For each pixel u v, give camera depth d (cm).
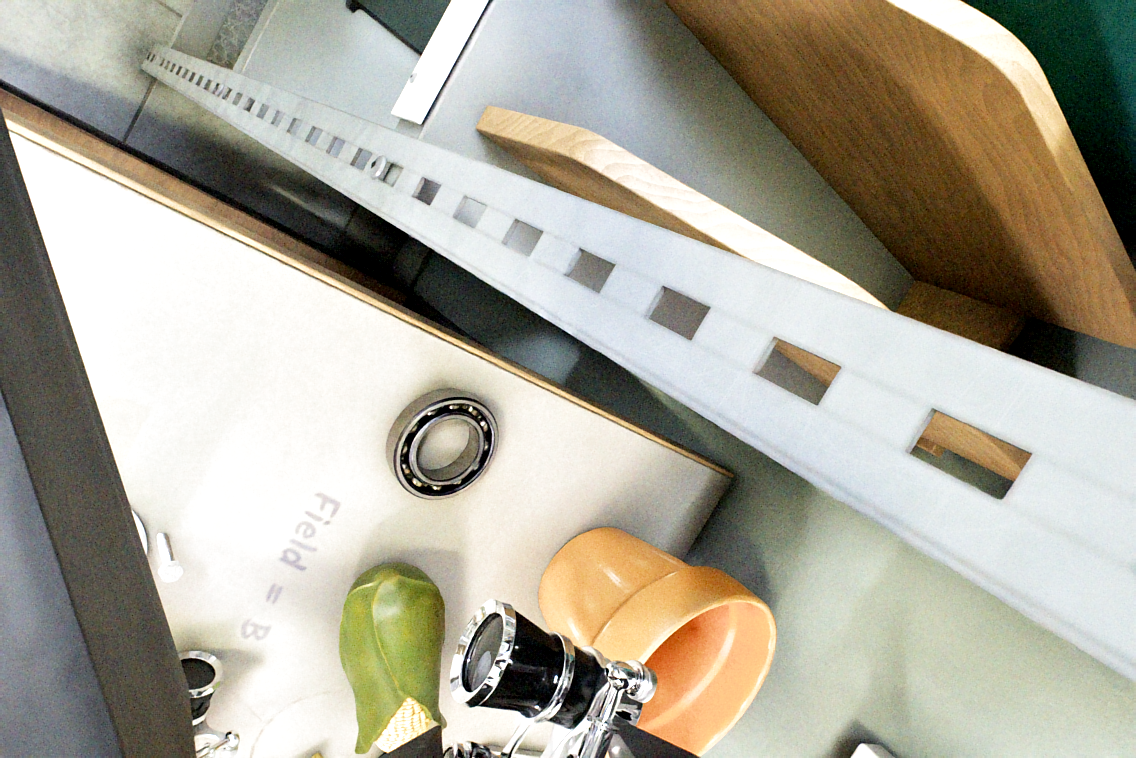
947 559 12.7
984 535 12.5
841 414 14.9
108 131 95.8
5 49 87.6
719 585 48.5
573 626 51.3
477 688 22.9
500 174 26.8
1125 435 11.6
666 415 73.7
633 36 36.6
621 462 56.6
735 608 54.0
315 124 42.1
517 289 23.7
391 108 66.5
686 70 39.0
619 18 35.9
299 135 43.4
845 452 14.6
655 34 37.2
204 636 43.8
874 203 46.5
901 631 52.8
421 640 44.8
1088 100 37.9
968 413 13.3
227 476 40.8
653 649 45.2
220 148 103.1
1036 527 12.0
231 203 92.0
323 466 43.6
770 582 60.6
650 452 57.9
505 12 32.9
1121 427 11.7
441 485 46.7
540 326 91.8
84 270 33.6
